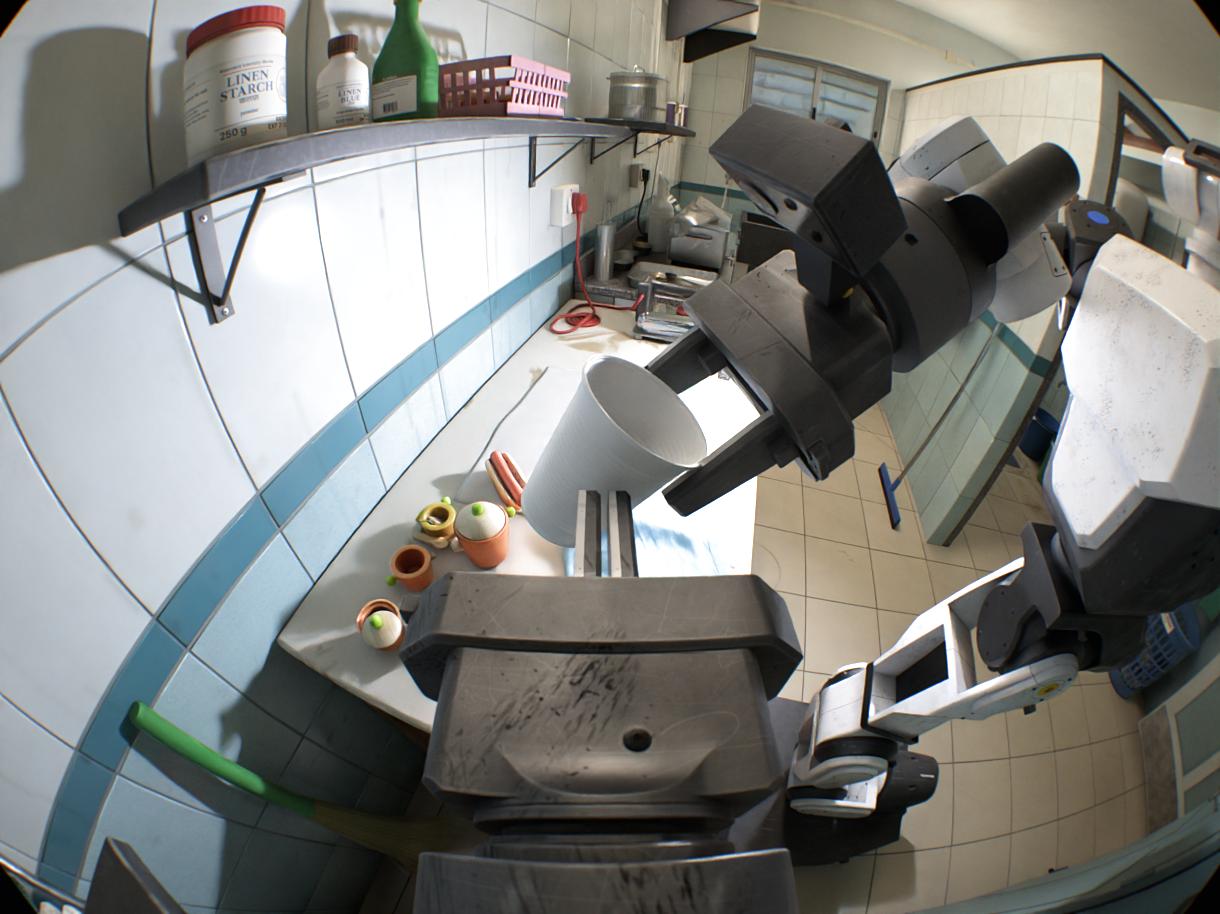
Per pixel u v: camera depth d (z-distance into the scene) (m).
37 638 0.114
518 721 0.090
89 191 0.125
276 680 0.457
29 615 0.110
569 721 0.091
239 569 0.398
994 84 1.008
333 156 0.218
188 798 0.253
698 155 2.929
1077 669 0.260
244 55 0.141
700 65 2.456
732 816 0.079
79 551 0.182
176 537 0.305
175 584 0.302
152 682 0.252
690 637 0.108
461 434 0.807
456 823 0.849
